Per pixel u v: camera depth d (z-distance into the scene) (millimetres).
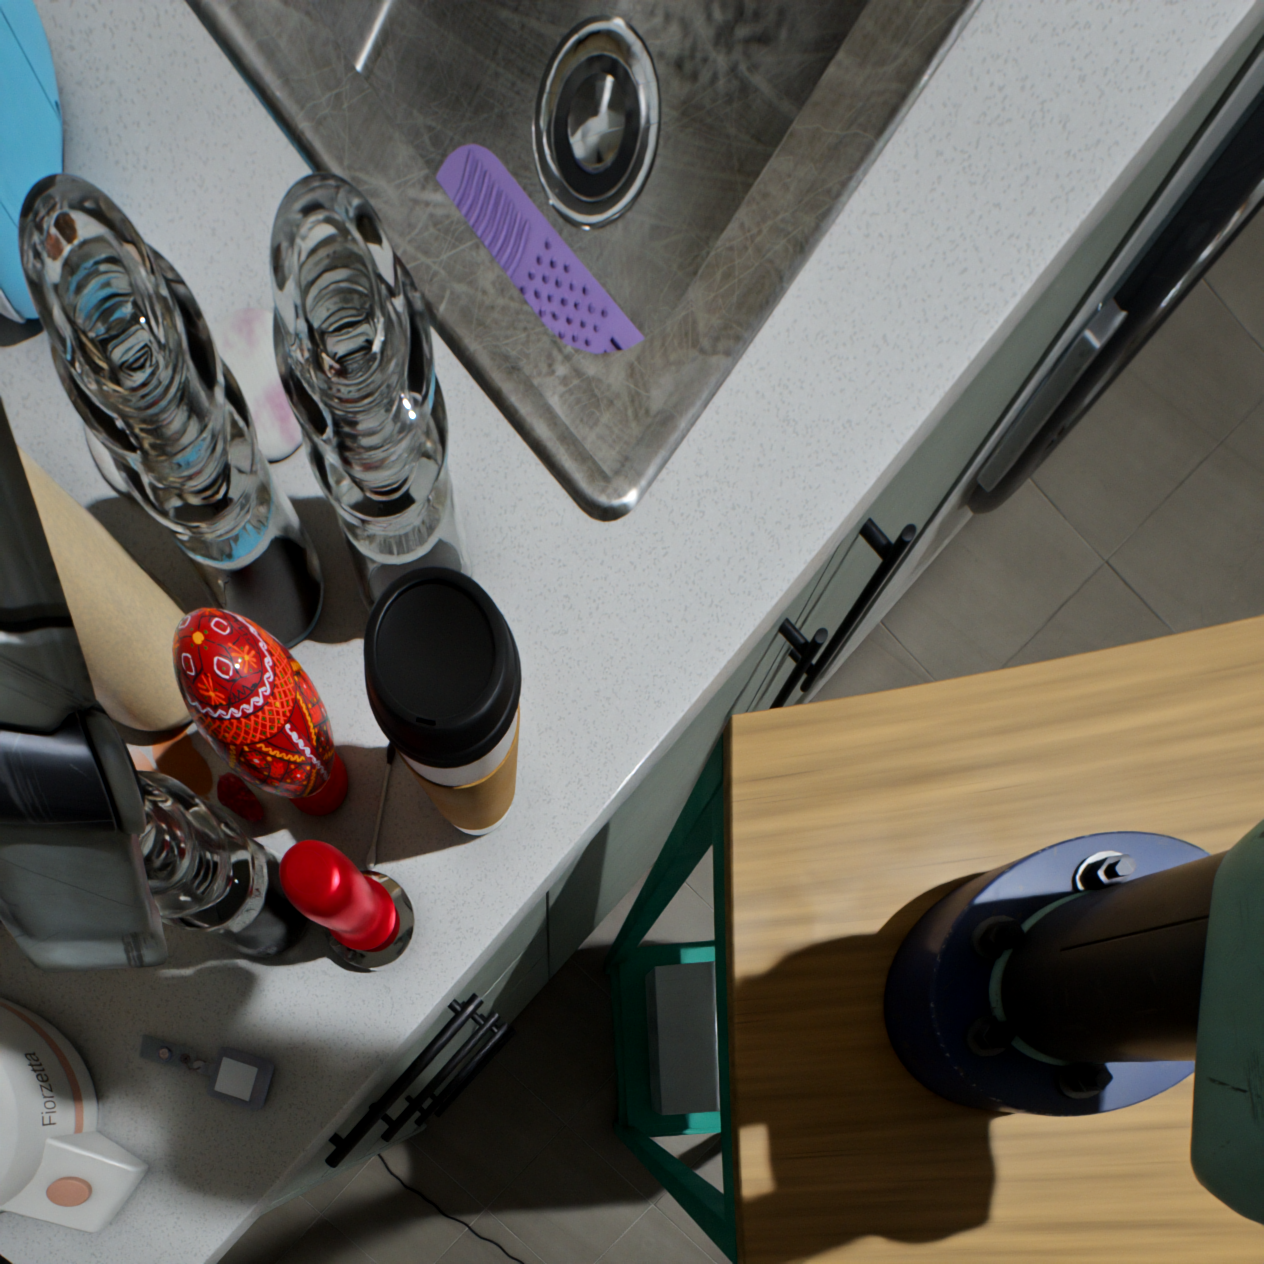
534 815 312
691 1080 967
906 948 361
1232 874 218
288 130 284
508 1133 1245
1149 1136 379
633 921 764
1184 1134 378
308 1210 1286
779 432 289
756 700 670
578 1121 1236
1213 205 576
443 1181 1265
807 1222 395
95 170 290
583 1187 1254
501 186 427
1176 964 243
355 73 280
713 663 300
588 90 420
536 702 305
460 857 316
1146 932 254
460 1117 1245
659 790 589
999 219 279
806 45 417
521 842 314
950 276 281
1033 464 752
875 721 356
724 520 293
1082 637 1095
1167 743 353
